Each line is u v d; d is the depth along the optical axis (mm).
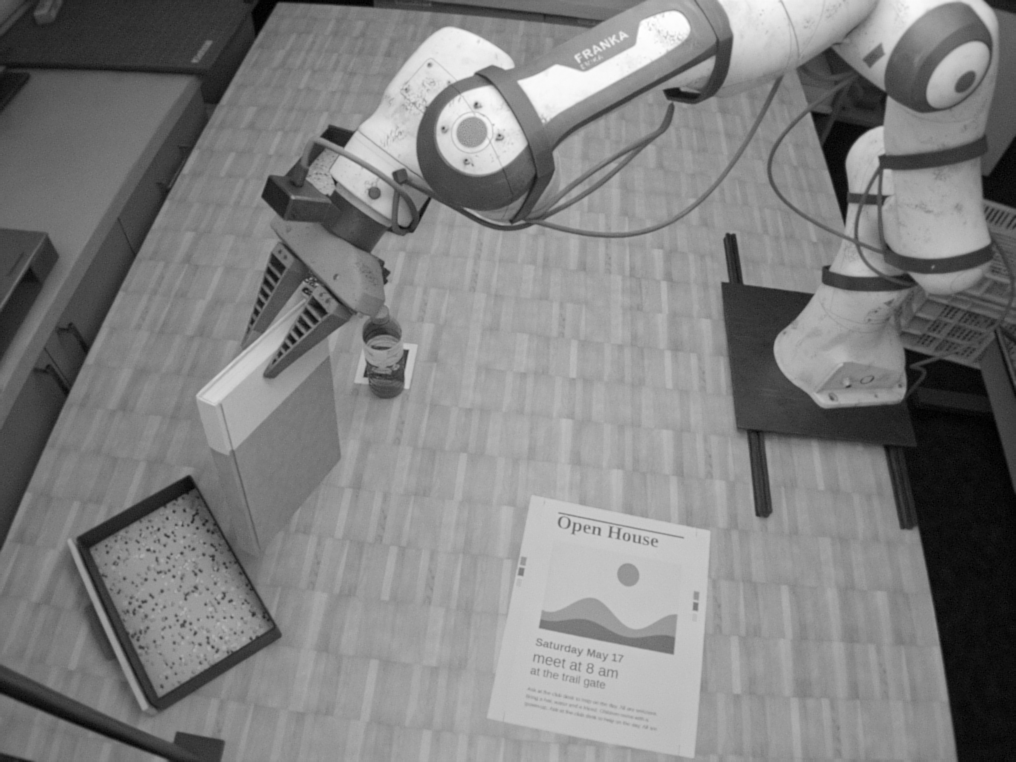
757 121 688
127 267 1462
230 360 1120
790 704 873
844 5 540
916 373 2345
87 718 528
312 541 964
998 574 1945
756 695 878
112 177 1347
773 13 537
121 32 1608
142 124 1442
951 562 1963
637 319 1211
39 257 1152
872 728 857
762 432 1075
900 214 816
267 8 2599
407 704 854
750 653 909
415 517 992
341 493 1006
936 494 2087
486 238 1296
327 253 657
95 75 1541
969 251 782
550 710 859
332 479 1017
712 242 1326
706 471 1057
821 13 540
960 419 2248
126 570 915
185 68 1528
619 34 518
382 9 1732
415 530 982
